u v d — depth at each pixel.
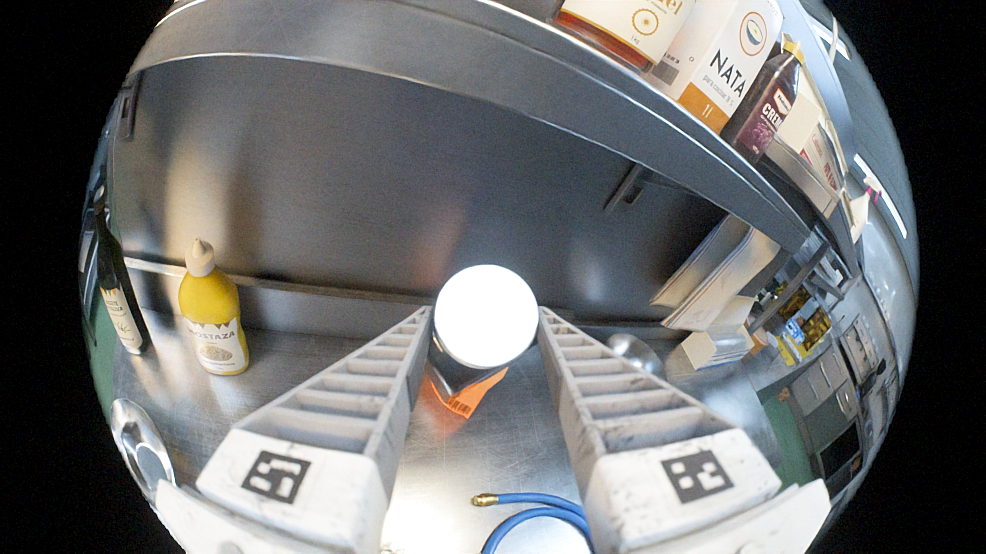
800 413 2.735
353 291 0.517
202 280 0.300
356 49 0.104
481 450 0.531
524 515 0.457
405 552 0.362
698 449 0.063
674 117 0.159
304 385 0.087
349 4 0.090
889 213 1.726
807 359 1.520
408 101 0.351
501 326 0.141
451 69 0.120
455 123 0.386
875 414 1.744
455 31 0.109
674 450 0.064
